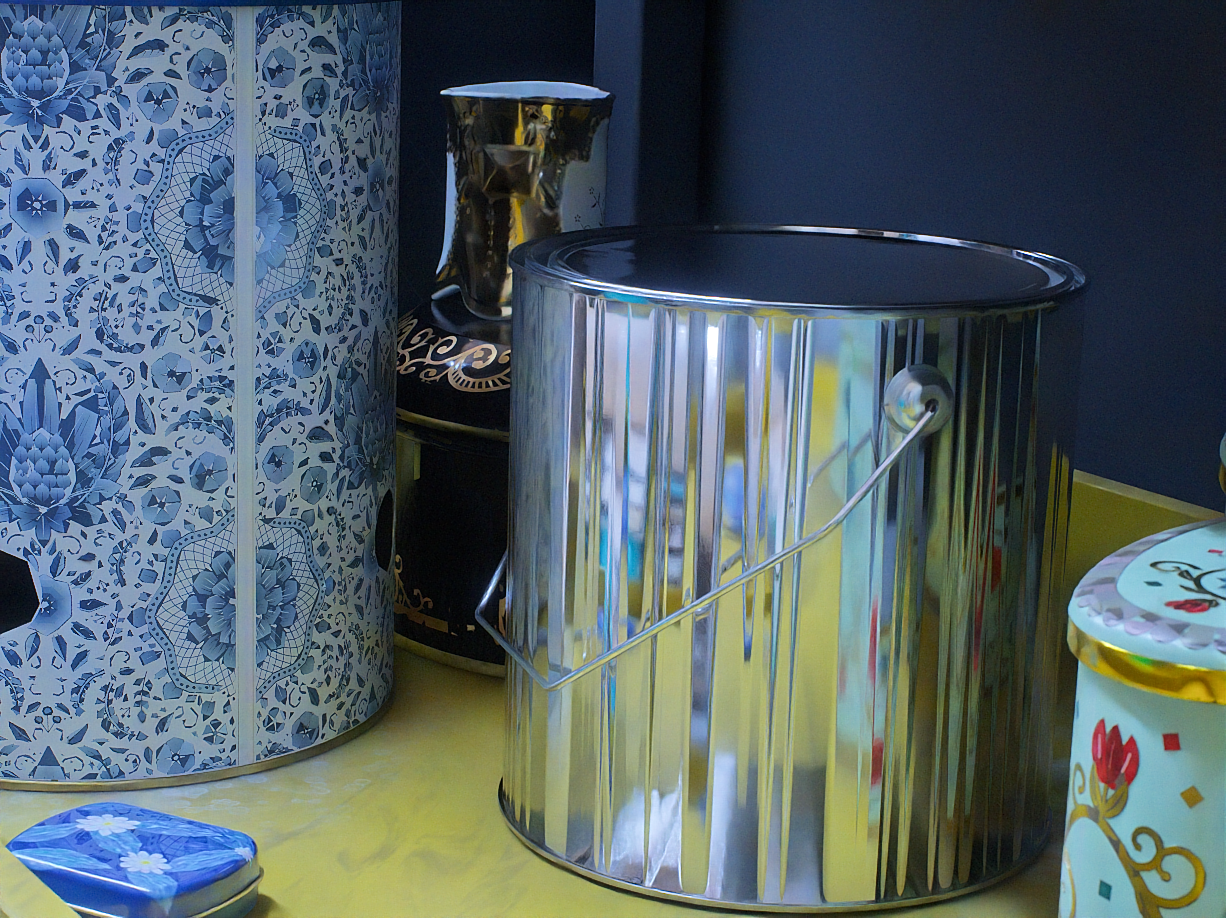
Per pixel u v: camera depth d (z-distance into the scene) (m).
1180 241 0.838
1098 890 0.453
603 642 0.626
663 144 1.038
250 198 0.671
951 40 0.922
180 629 0.688
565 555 0.632
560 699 0.641
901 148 0.952
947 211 0.934
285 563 0.703
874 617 0.608
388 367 0.740
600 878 0.637
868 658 0.610
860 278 0.646
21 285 0.657
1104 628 0.442
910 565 0.607
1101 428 0.878
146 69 0.649
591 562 0.625
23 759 0.688
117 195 0.655
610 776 0.632
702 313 0.594
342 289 0.704
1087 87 0.866
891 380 0.594
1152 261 0.849
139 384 0.668
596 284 0.614
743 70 1.029
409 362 0.817
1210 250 0.827
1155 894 0.443
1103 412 0.876
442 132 1.046
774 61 1.012
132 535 0.677
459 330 0.824
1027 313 0.610
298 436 0.698
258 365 0.683
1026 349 0.613
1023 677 0.639
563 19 1.068
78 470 0.669
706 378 0.597
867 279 0.644
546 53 1.067
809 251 0.692
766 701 0.611
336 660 0.727
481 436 0.787
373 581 0.742
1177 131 0.834
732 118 1.039
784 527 0.601
